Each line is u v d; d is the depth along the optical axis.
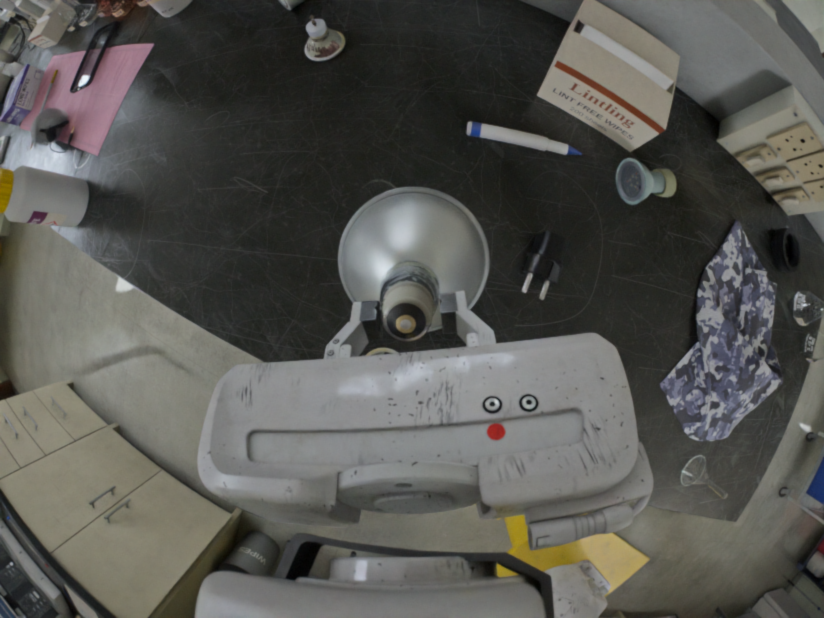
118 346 1.299
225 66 0.333
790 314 0.323
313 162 0.341
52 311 1.318
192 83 0.336
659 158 0.320
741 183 0.313
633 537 1.268
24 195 0.229
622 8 0.237
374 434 0.137
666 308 0.337
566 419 0.129
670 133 0.315
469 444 0.129
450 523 1.290
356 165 0.340
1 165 0.366
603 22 0.238
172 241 0.357
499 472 0.116
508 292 0.345
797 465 1.187
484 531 1.288
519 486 0.112
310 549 0.113
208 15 0.324
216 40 0.329
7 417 0.759
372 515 1.302
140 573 0.707
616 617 1.258
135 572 0.696
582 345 0.148
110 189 0.355
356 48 0.326
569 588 0.470
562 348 0.149
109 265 0.365
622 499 0.110
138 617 0.541
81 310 1.299
